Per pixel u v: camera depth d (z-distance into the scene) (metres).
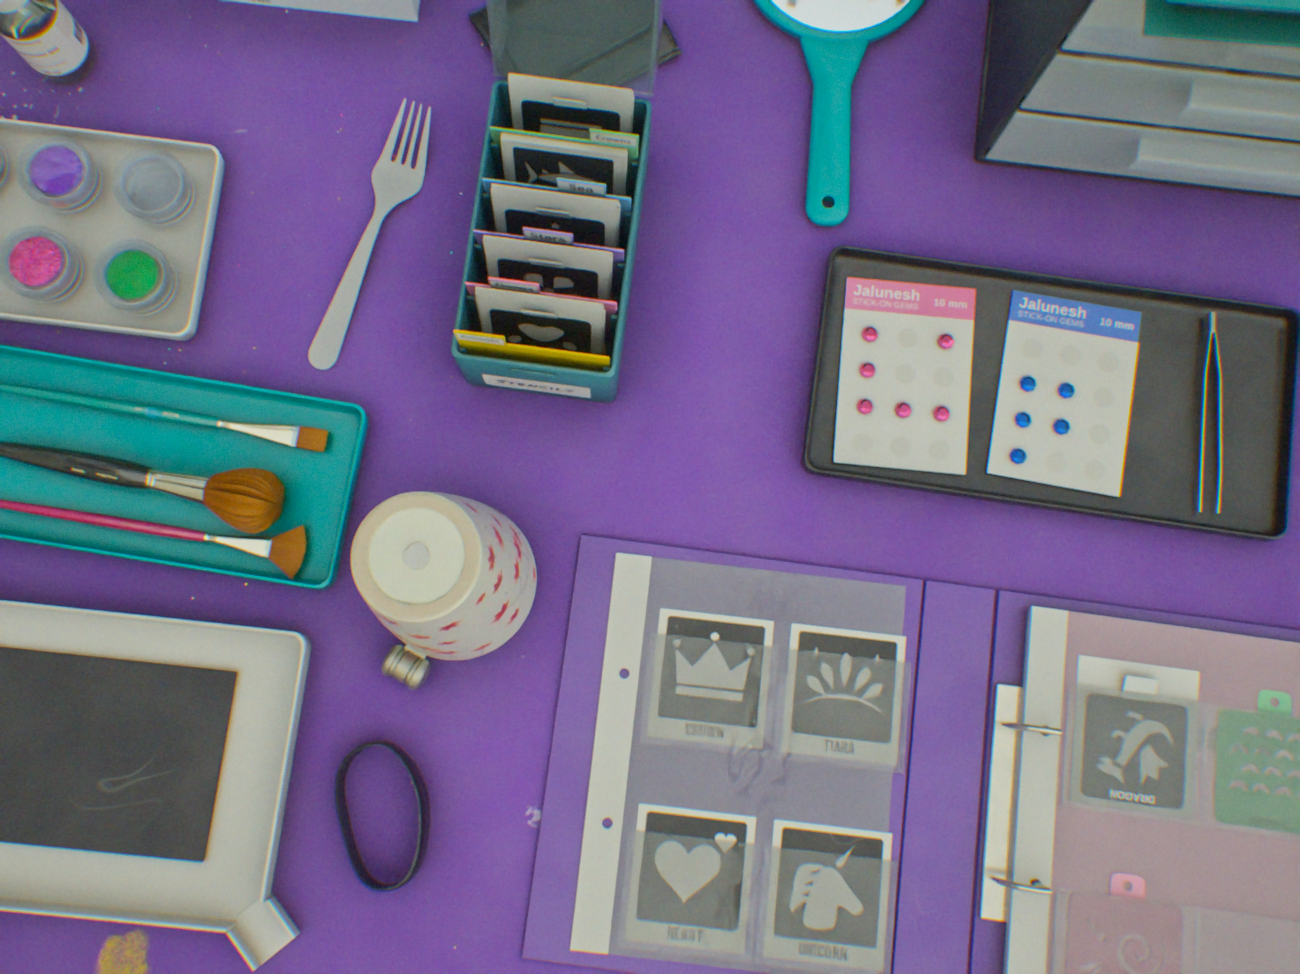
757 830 0.664
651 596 0.684
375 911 0.657
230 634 0.677
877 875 0.661
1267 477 0.702
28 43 0.683
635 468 0.699
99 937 0.653
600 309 0.636
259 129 0.729
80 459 0.675
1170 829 0.661
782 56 0.742
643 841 0.661
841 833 0.664
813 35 0.734
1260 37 0.528
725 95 0.737
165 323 0.706
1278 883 0.659
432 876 0.660
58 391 0.690
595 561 0.687
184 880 0.656
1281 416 0.706
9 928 0.653
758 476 0.699
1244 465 0.703
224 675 0.670
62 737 0.663
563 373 0.648
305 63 0.736
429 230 0.720
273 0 0.735
